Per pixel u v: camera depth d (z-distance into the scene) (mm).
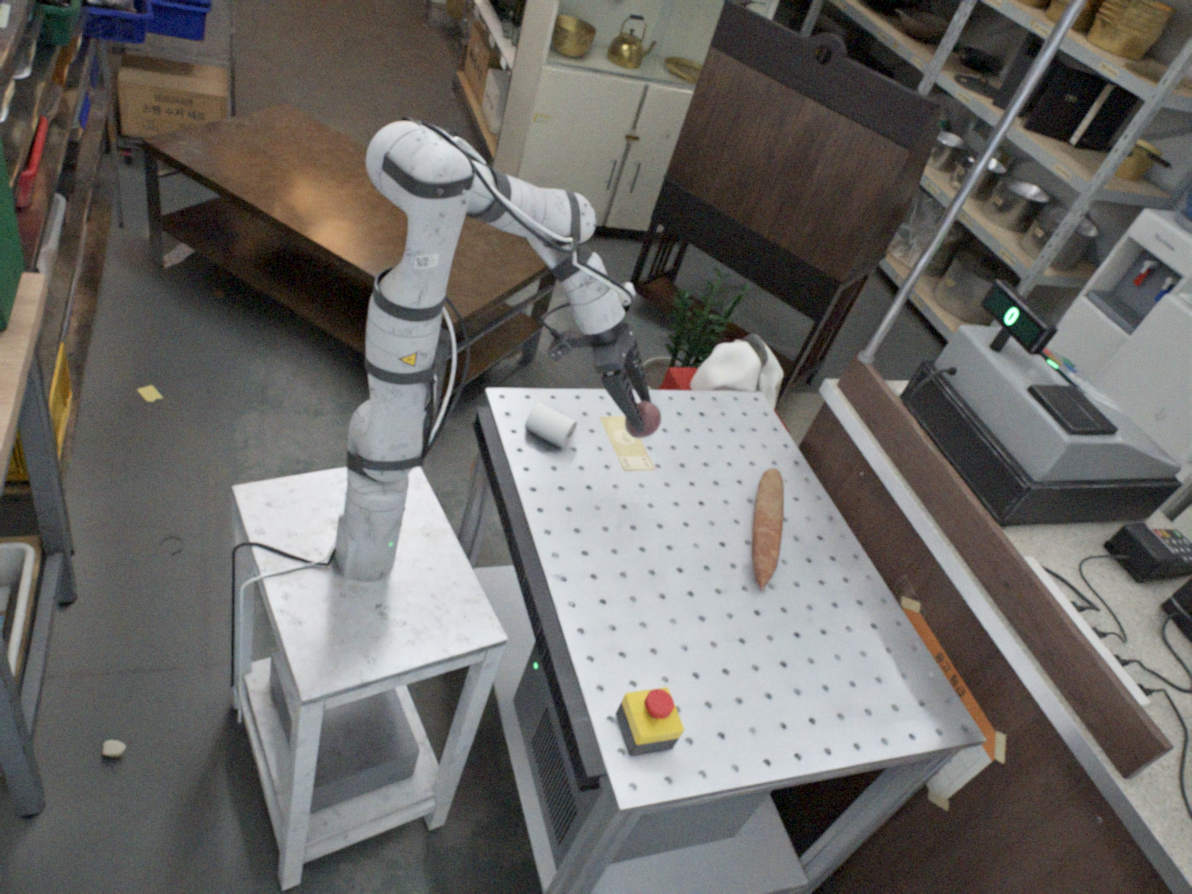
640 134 3657
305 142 2984
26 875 1607
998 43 4269
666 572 1481
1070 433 1503
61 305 1995
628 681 1299
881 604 1563
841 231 2855
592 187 3767
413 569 1472
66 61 2281
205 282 2997
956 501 1520
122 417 2458
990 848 1463
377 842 1803
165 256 3031
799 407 3401
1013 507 1573
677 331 2726
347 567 1399
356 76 4586
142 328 2746
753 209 3017
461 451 2717
